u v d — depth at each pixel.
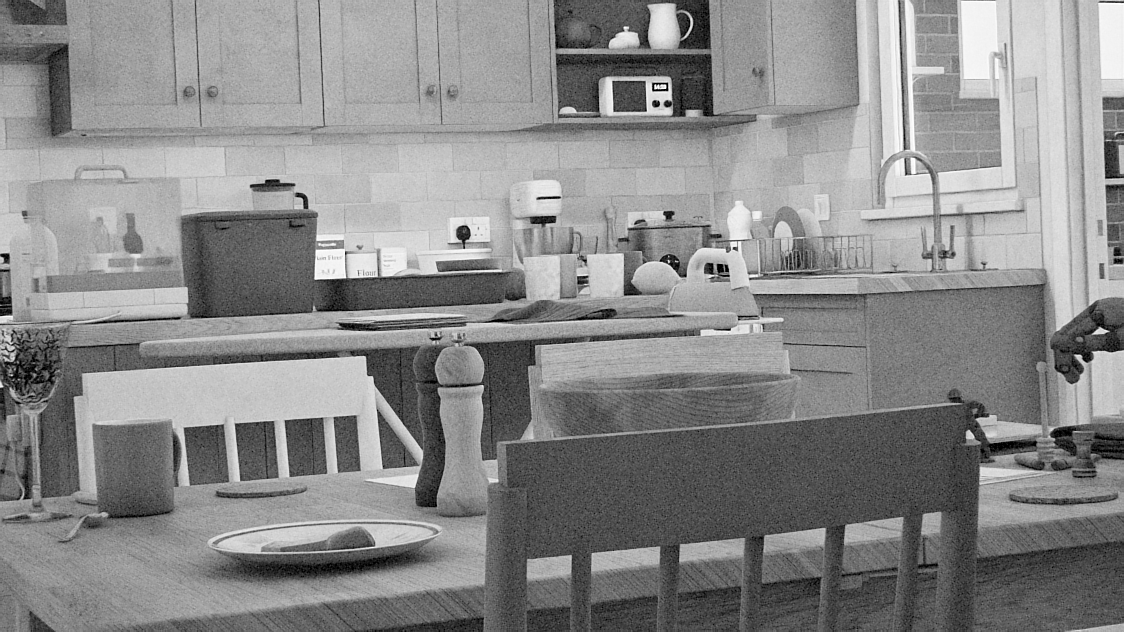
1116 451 2.262
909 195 6.321
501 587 1.311
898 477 1.445
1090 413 5.605
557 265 4.292
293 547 1.703
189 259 4.046
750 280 5.958
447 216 6.990
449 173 6.992
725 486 1.369
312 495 2.212
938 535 1.724
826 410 5.695
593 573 1.592
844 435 1.418
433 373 2.059
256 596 1.539
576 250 7.190
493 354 4.163
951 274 5.556
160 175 6.581
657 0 7.302
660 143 7.325
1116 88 8.226
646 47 7.284
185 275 4.096
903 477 1.448
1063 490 1.931
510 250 7.087
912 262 6.273
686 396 2.019
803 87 6.424
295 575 1.637
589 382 2.261
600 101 7.075
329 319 4.006
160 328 3.868
